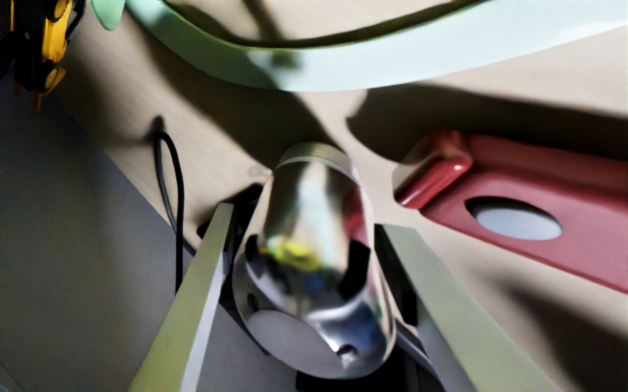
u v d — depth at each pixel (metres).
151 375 0.083
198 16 0.169
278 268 0.114
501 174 0.105
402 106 0.126
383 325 0.101
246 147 0.182
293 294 0.108
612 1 0.094
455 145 0.112
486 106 0.114
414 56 0.115
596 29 0.097
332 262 0.107
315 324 0.104
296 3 0.135
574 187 0.100
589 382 0.137
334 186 0.128
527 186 0.103
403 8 0.114
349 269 0.105
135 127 0.236
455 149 0.111
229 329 0.253
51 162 0.282
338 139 0.146
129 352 0.228
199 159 0.209
